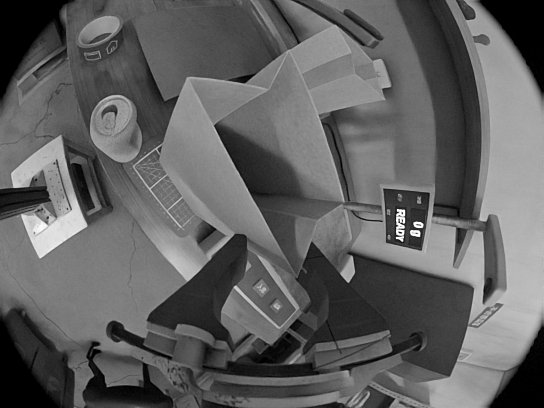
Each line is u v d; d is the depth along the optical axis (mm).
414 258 619
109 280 729
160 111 233
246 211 92
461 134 255
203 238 322
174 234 285
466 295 369
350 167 644
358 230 753
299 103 103
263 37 289
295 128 120
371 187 623
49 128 341
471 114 161
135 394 410
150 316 59
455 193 353
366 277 769
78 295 555
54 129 373
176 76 214
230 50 259
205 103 80
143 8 120
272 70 83
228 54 259
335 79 151
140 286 873
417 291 554
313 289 102
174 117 83
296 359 1141
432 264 546
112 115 117
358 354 53
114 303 738
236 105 95
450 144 300
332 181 127
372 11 202
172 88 216
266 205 167
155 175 249
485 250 160
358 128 516
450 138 291
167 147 142
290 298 414
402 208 321
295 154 139
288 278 373
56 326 349
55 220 274
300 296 413
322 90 184
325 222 430
